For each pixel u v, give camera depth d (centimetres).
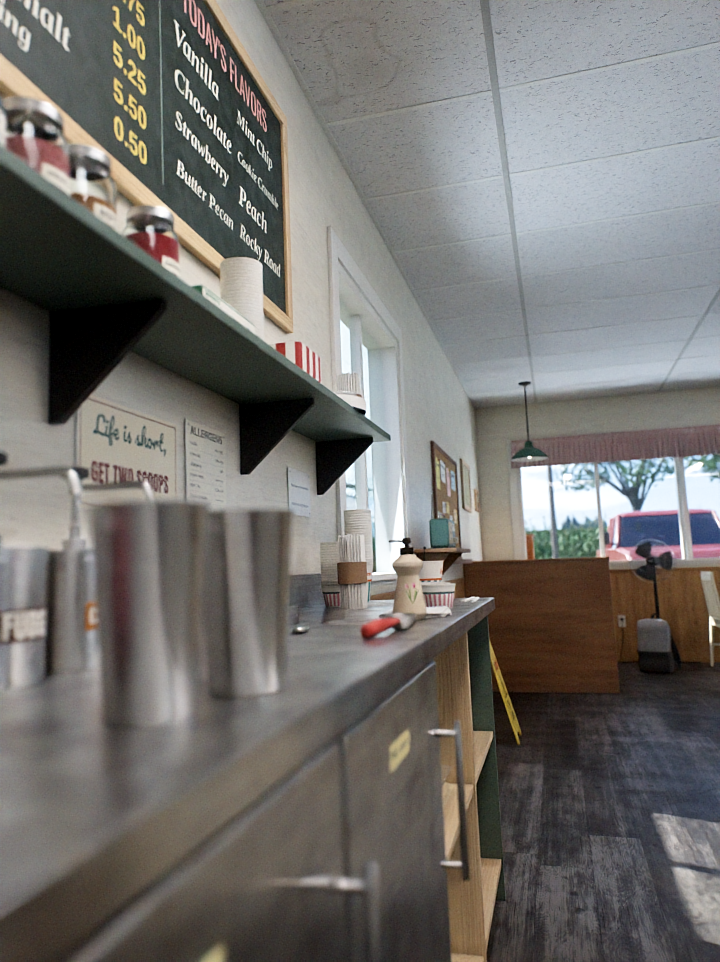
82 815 37.7
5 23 114.7
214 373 161.0
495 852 237.0
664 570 752.4
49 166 97.8
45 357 119.5
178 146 166.6
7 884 29.8
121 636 58.9
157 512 59.7
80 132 129.3
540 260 424.7
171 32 167.6
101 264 103.0
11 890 29.2
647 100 282.1
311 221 266.5
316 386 177.4
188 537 61.2
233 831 49.2
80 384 118.0
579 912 226.3
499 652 606.4
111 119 140.9
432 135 297.7
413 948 97.7
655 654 676.4
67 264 102.7
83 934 32.8
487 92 272.2
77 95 131.0
